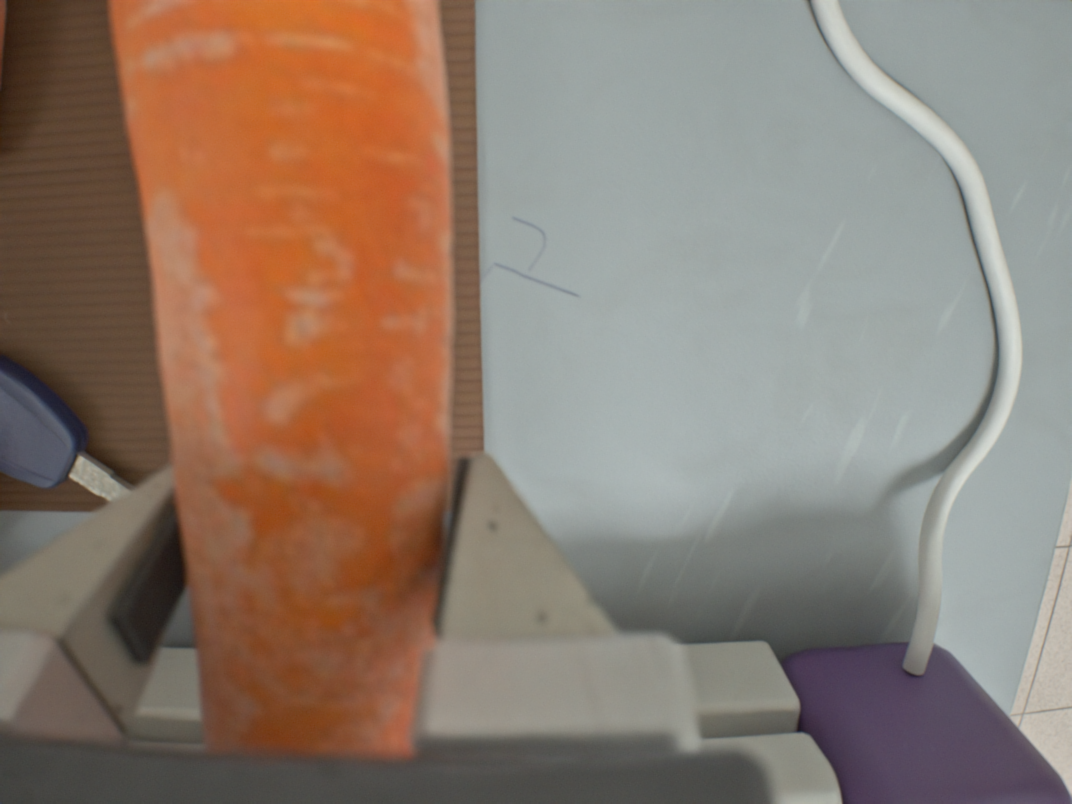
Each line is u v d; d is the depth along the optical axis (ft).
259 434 0.243
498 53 0.615
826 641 0.796
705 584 0.768
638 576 0.762
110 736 0.237
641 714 0.185
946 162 0.653
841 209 0.662
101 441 0.690
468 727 0.184
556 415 0.709
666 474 0.730
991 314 0.696
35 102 0.598
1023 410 0.726
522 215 0.655
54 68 0.591
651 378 0.702
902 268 0.680
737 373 0.704
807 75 0.628
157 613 0.270
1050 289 0.690
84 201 0.625
